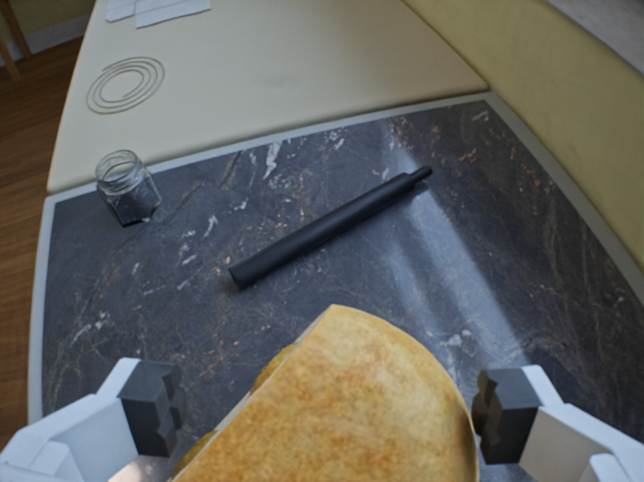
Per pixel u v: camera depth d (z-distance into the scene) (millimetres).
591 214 437
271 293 397
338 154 501
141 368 99
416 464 88
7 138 1830
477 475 103
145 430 91
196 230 444
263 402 88
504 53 536
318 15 727
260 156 505
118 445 88
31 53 2383
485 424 96
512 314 371
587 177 454
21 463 65
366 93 574
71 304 397
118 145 540
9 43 2279
